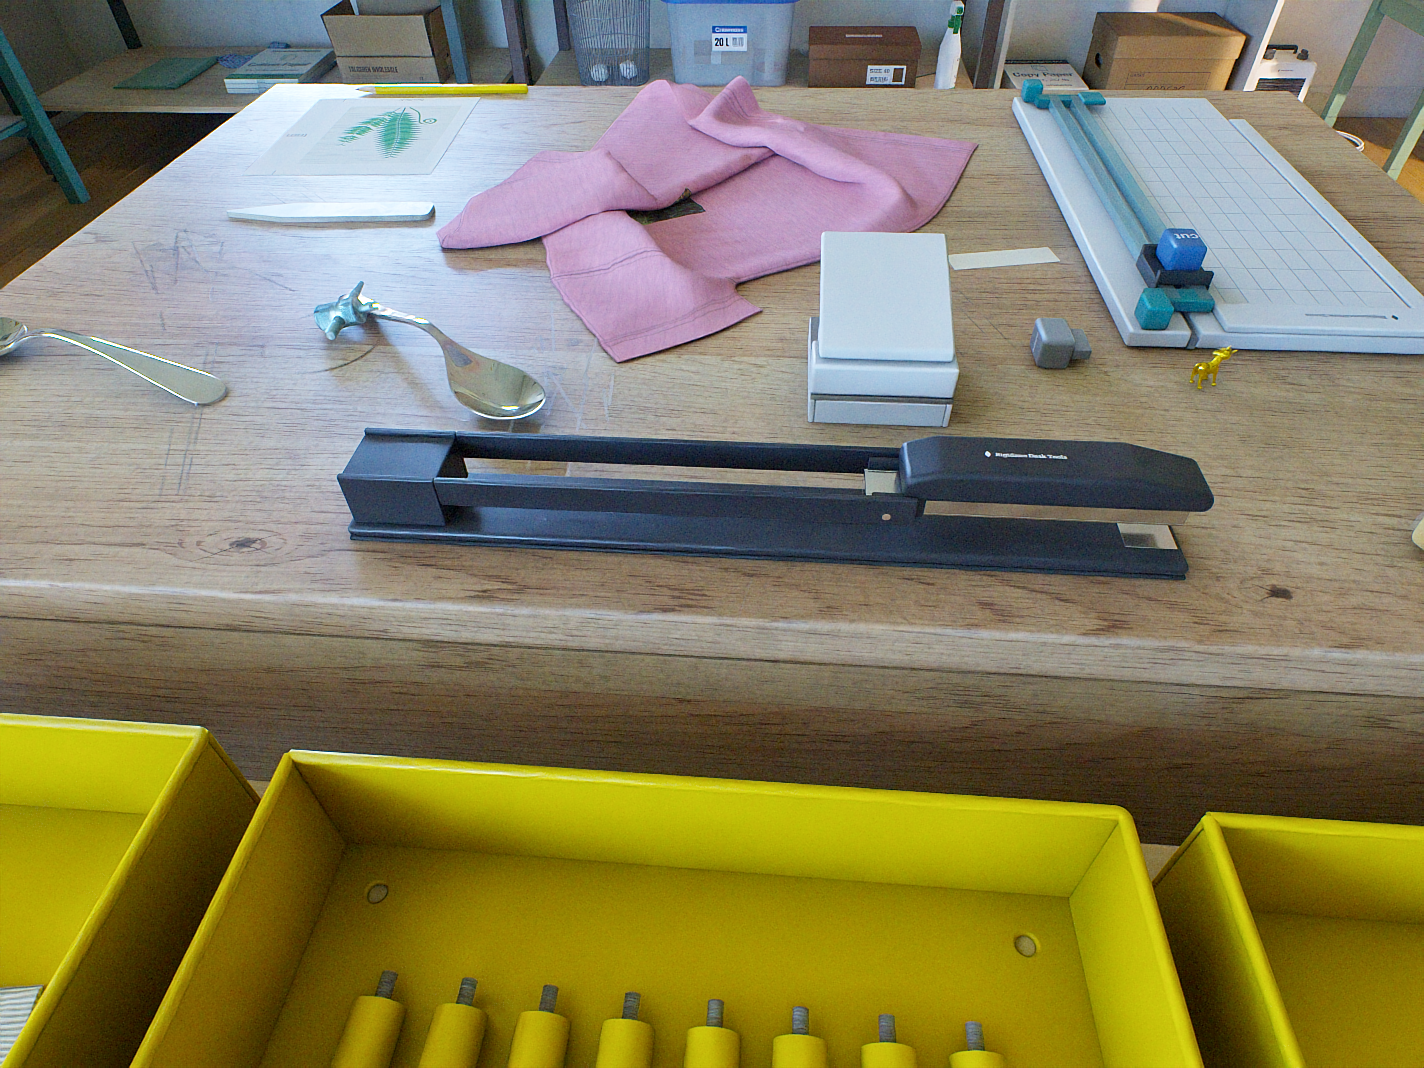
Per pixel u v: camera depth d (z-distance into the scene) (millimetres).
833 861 335
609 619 351
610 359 482
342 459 423
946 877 336
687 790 305
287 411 453
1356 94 2843
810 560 366
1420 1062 297
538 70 3017
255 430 442
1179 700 356
